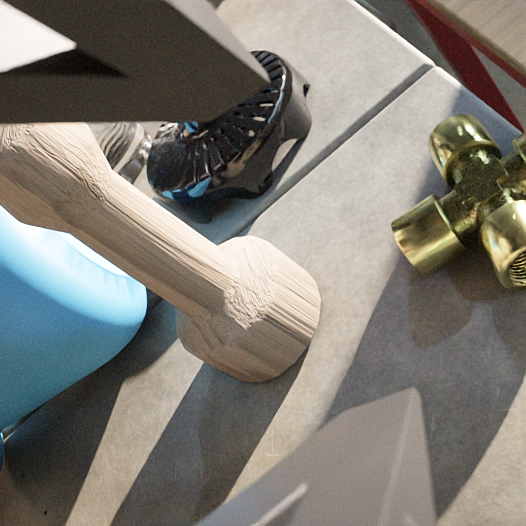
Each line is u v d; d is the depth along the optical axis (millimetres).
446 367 181
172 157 298
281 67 301
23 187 146
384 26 324
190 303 193
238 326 194
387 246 225
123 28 52
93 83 58
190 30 57
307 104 313
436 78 271
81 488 223
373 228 234
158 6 52
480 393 169
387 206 238
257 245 216
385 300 210
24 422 275
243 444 199
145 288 268
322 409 193
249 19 423
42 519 222
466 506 148
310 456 58
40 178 147
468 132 210
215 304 196
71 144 155
